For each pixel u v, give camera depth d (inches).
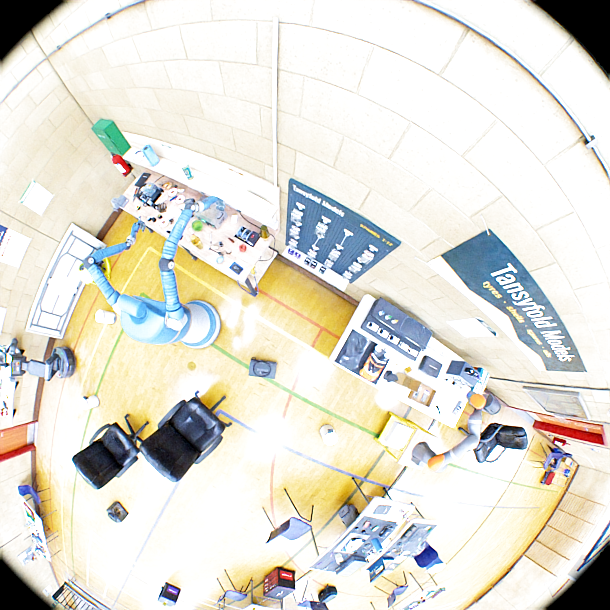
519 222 23.70
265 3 10.36
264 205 62.26
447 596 77.90
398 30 10.23
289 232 77.31
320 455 102.39
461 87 13.25
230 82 27.30
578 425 61.61
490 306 46.77
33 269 64.14
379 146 29.59
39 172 43.15
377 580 87.39
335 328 111.54
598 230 11.32
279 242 93.86
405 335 77.74
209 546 86.66
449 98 15.65
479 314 53.75
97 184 81.47
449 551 93.54
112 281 104.93
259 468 99.01
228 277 110.68
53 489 73.74
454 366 80.11
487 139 17.16
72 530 66.55
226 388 103.58
